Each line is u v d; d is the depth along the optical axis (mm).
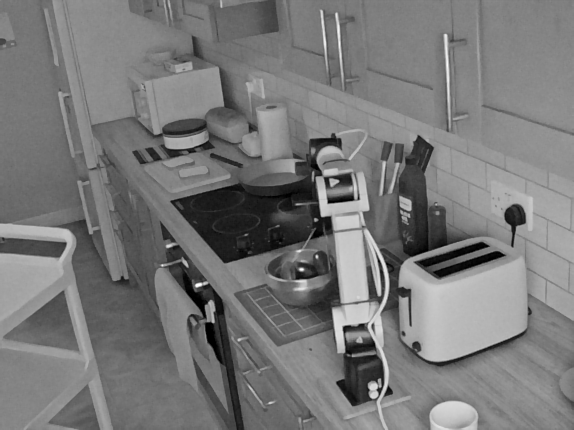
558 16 1069
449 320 1565
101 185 3979
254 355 2024
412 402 1507
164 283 2521
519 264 1605
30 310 2234
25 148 4913
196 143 3227
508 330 1637
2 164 4885
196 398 3155
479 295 1574
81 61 3735
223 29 2586
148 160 3156
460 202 2025
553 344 1631
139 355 3513
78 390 2454
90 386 2585
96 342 3662
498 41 1209
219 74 3504
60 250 4744
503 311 1614
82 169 4168
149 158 3180
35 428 2271
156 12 3229
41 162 4981
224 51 3570
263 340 1787
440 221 1955
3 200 4957
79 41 3702
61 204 5119
